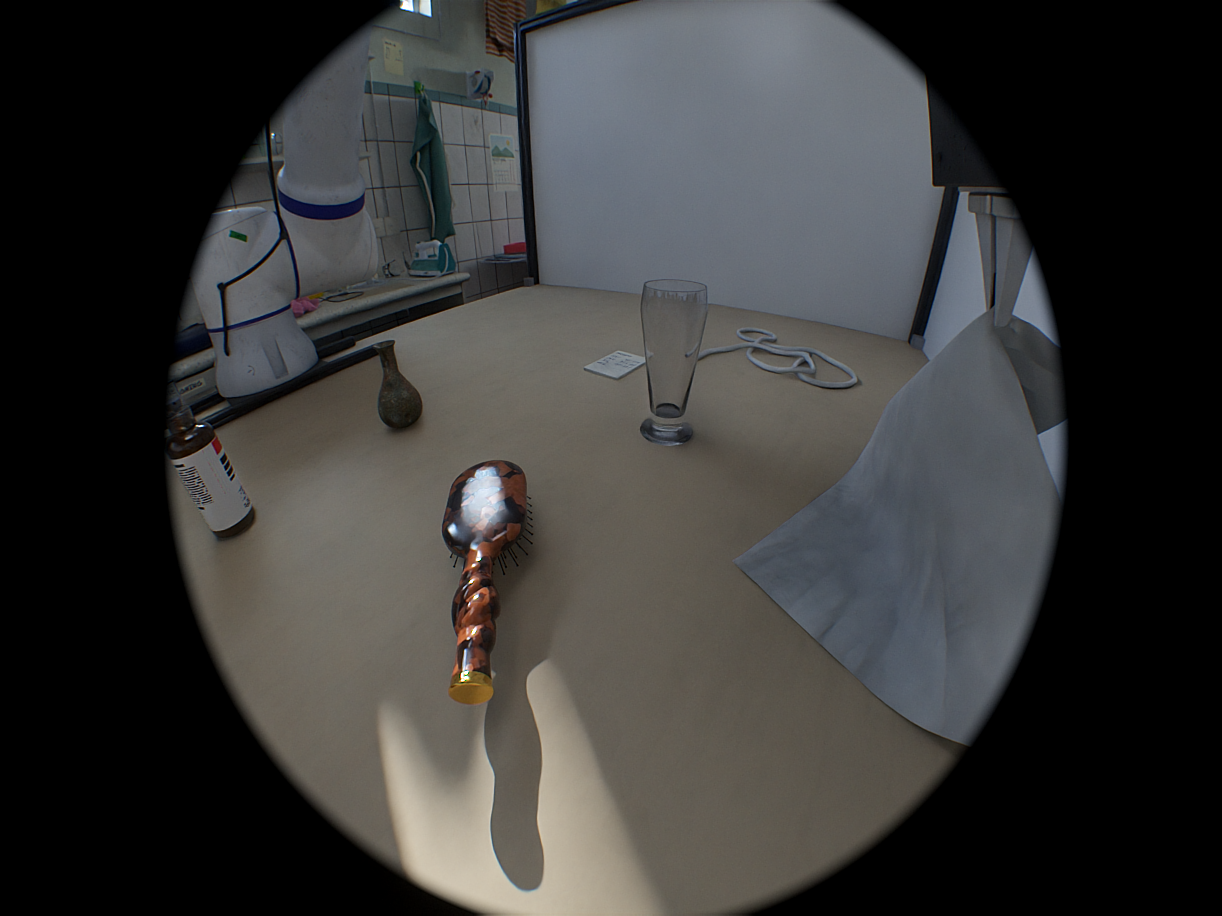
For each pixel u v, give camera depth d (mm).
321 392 598
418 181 1678
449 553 312
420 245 1502
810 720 198
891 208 759
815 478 398
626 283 1204
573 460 429
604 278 1235
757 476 402
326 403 561
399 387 463
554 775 179
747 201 922
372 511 352
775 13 683
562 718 206
